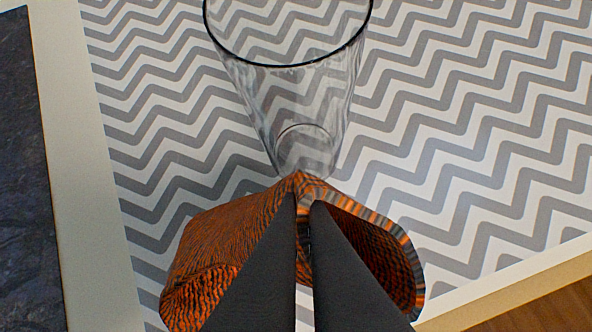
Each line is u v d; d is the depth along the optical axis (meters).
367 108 0.376
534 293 0.297
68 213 0.360
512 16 0.406
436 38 0.403
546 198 0.325
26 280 0.335
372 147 0.359
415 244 0.319
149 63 0.424
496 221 0.321
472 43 0.396
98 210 0.358
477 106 0.366
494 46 0.392
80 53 0.440
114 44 0.440
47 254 0.343
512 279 0.303
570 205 0.321
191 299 0.308
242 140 0.374
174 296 0.298
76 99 0.414
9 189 0.373
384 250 0.159
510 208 0.324
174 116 0.393
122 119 0.397
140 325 0.313
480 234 0.318
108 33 0.448
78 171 0.377
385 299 0.082
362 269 0.093
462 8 0.416
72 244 0.347
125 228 0.348
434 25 0.410
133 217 0.352
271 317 0.078
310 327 0.301
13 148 0.392
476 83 0.377
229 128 0.381
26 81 0.427
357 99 0.381
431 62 0.391
